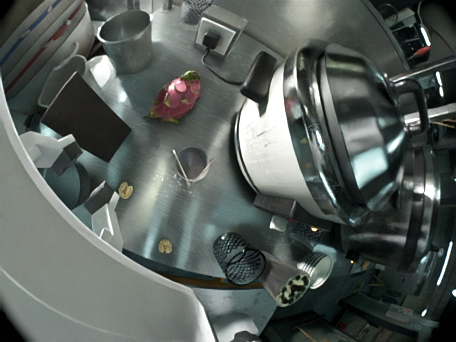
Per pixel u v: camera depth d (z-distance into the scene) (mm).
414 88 68
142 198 285
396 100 107
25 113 185
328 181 137
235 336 279
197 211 320
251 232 357
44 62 139
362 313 1147
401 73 217
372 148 112
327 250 456
